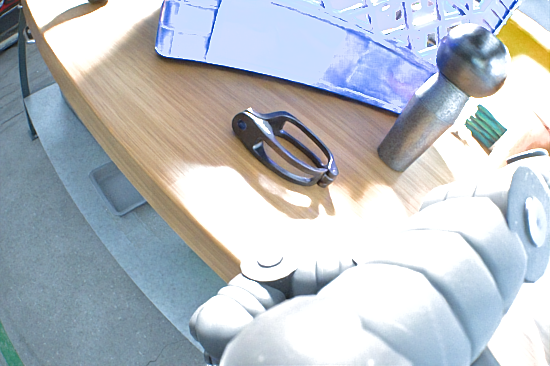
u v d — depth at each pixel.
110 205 0.665
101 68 0.159
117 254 0.640
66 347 0.595
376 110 0.301
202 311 0.051
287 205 0.159
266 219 0.147
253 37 0.195
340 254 0.059
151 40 0.207
